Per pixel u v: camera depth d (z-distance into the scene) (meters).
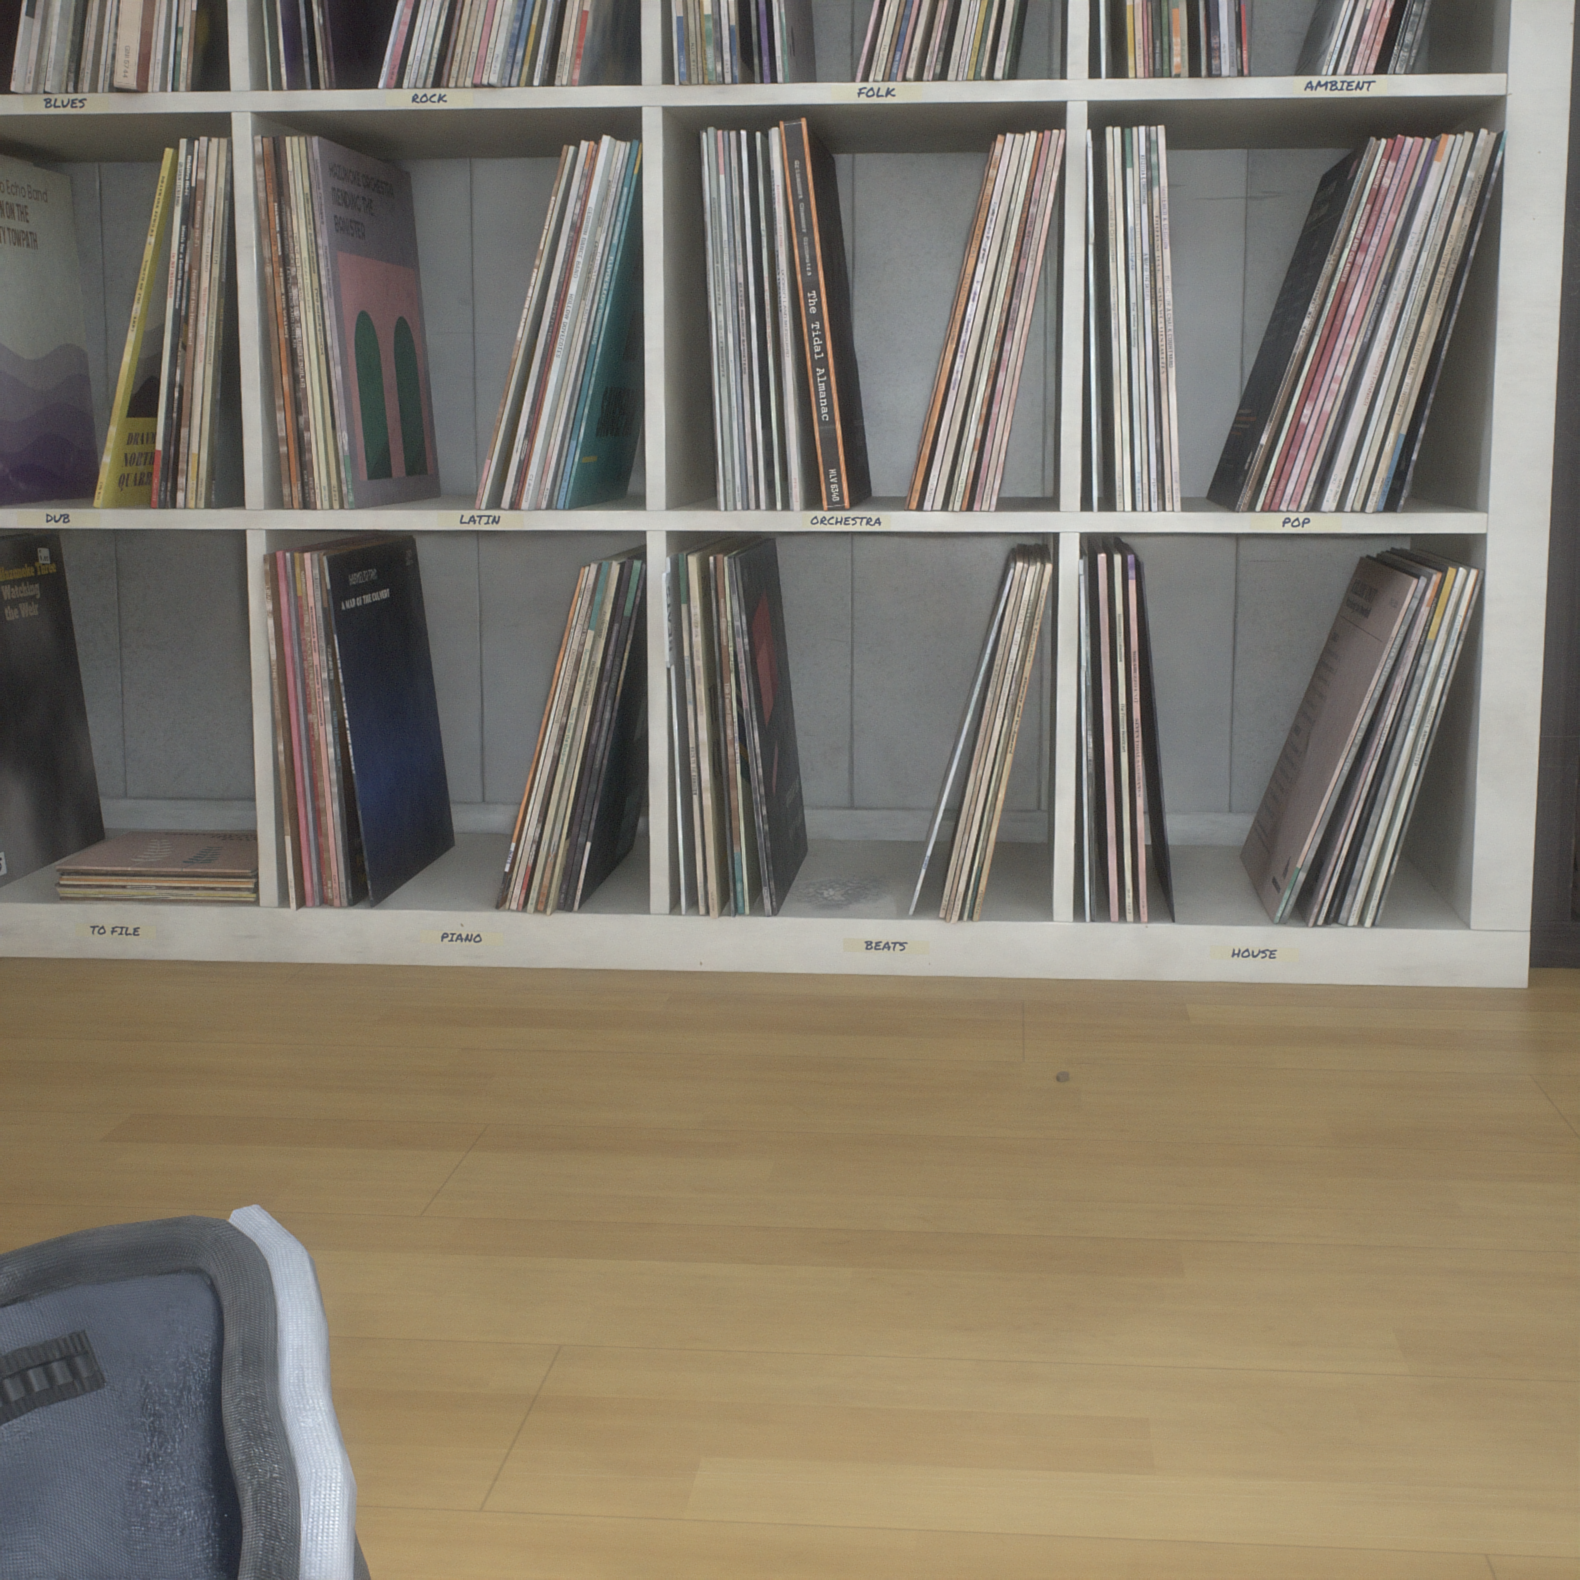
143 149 2.305
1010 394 2.004
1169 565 2.479
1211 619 2.484
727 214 2.003
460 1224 1.439
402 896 2.169
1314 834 2.033
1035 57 2.414
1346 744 2.015
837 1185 1.511
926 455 2.014
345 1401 1.181
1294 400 1.975
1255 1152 1.578
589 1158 1.566
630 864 2.323
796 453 2.001
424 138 2.215
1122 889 2.110
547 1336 1.264
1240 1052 1.825
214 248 2.042
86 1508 0.456
